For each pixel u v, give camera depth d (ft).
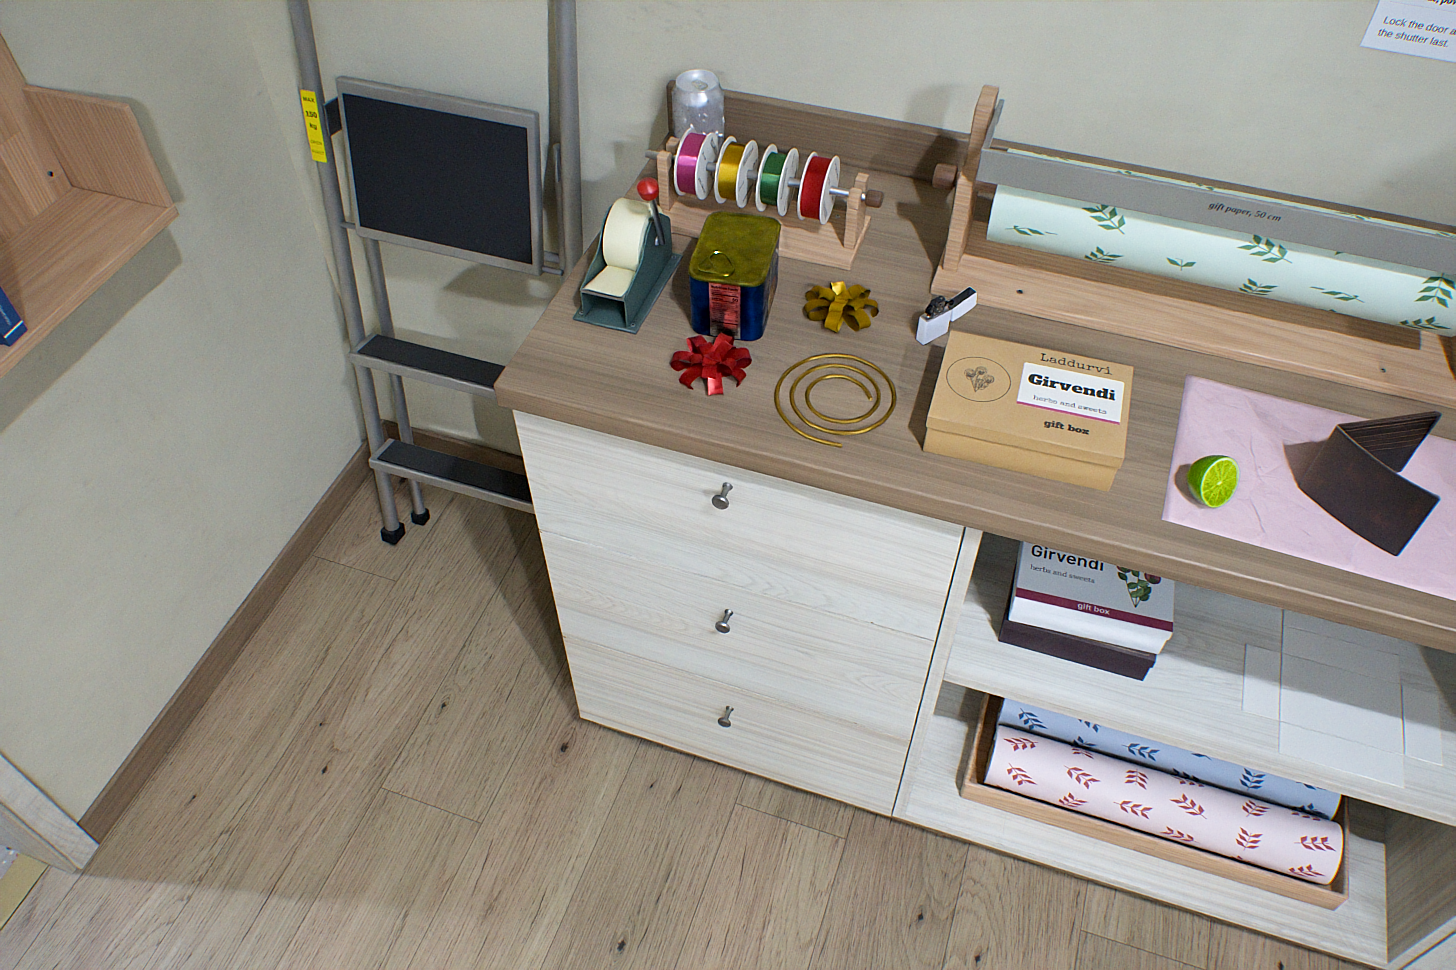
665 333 4.160
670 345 4.117
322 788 6.134
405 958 5.537
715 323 4.084
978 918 5.652
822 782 5.607
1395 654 4.758
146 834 5.960
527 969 5.502
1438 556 3.464
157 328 5.458
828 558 4.211
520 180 5.235
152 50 4.987
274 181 6.008
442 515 7.394
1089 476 3.618
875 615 4.381
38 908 5.696
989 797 5.519
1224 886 5.318
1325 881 5.146
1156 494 3.637
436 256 6.278
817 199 4.245
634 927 5.635
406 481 7.590
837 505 3.963
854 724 5.070
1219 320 4.119
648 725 5.798
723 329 4.098
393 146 5.359
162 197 4.559
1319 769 4.417
